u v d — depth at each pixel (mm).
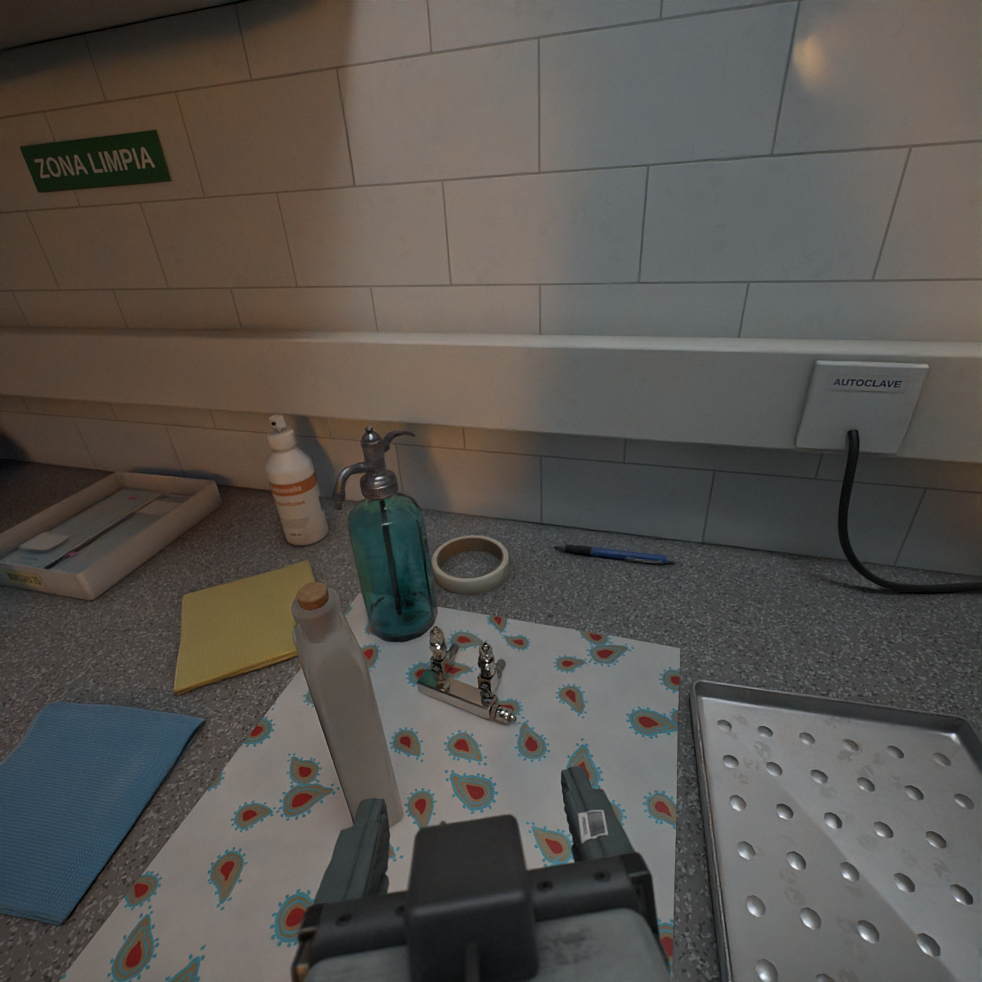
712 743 411
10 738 452
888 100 407
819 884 326
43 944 322
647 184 479
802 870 333
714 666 479
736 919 313
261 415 750
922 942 298
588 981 126
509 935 128
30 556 669
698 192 471
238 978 302
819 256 468
